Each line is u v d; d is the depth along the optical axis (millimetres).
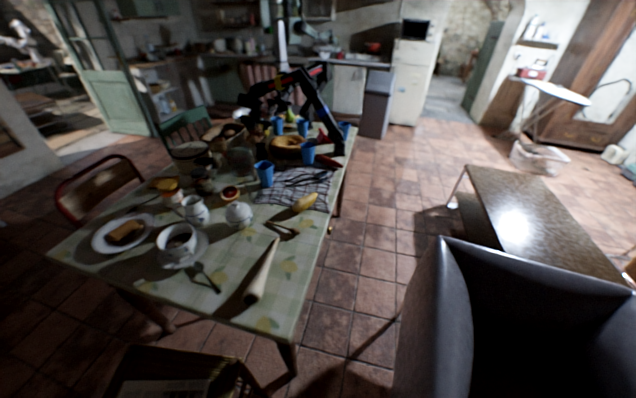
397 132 3370
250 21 3492
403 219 1914
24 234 1618
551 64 3017
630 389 500
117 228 709
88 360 1026
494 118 3657
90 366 1010
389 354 1124
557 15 2689
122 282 588
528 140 3389
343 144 1146
